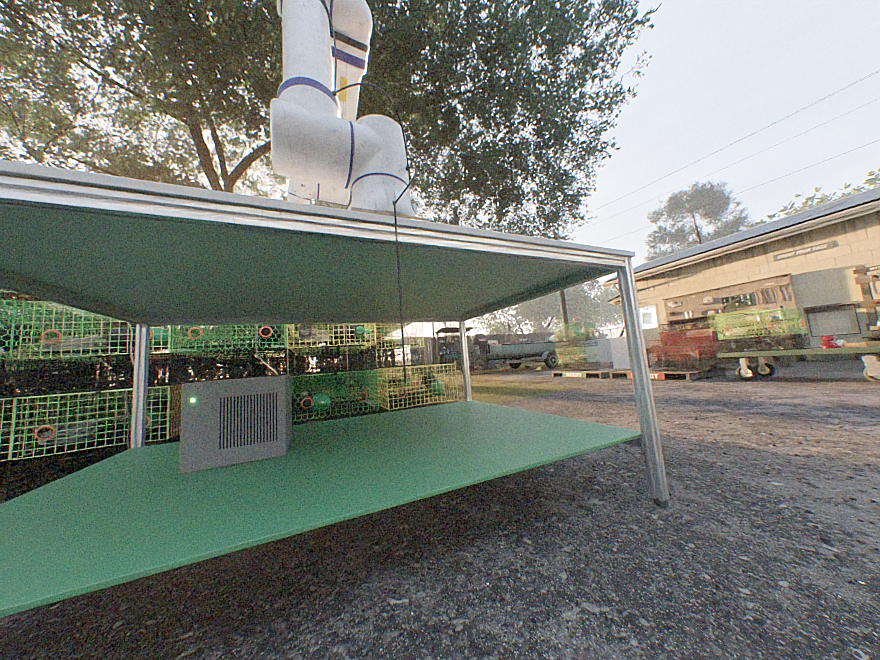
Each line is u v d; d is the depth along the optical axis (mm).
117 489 823
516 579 678
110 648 576
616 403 2771
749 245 6468
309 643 556
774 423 1758
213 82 3964
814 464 1164
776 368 4841
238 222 548
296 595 678
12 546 559
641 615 564
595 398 3147
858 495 922
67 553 521
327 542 877
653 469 962
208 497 722
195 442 944
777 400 2390
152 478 896
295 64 708
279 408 1053
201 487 792
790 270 6141
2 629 642
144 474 941
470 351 14102
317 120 650
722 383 3575
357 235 639
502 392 4285
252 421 1014
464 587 665
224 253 761
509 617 580
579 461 1377
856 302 5389
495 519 936
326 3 861
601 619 562
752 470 1151
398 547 828
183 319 1483
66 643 595
